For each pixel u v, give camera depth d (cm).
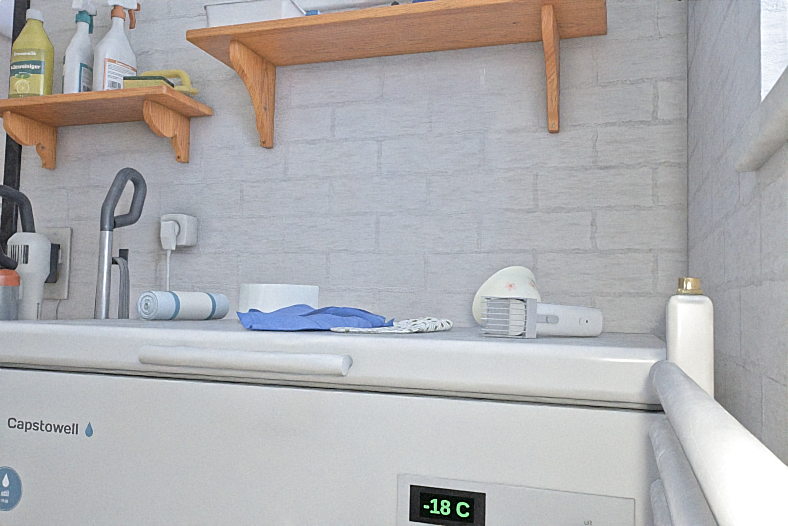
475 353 74.2
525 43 140.0
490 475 73.2
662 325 128.1
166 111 155.5
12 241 161.8
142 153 168.0
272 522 80.8
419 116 146.1
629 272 130.6
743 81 70.7
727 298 80.4
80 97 152.4
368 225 148.0
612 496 69.1
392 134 147.8
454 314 140.7
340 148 151.4
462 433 74.5
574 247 134.1
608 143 133.5
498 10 124.9
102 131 172.3
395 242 145.8
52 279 168.9
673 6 131.6
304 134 154.4
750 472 15.2
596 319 93.5
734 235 75.7
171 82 166.8
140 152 168.2
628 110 132.8
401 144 147.0
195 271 160.9
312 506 79.3
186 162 162.9
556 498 70.6
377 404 77.7
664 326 128.0
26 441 92.9
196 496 84.2
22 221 164.0
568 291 133.9
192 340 85.5
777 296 55.2
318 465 79.4
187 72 165.5
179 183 164.0
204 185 161.8
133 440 87.6
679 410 27.2
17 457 93.2
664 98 130.9
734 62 76.4
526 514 71.5
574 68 136.6
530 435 72.2
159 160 166.3
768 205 58.6
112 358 89.0
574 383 70.8
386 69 149.2
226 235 158.9
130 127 169.7
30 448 92.6
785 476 14.7
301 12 145.2
